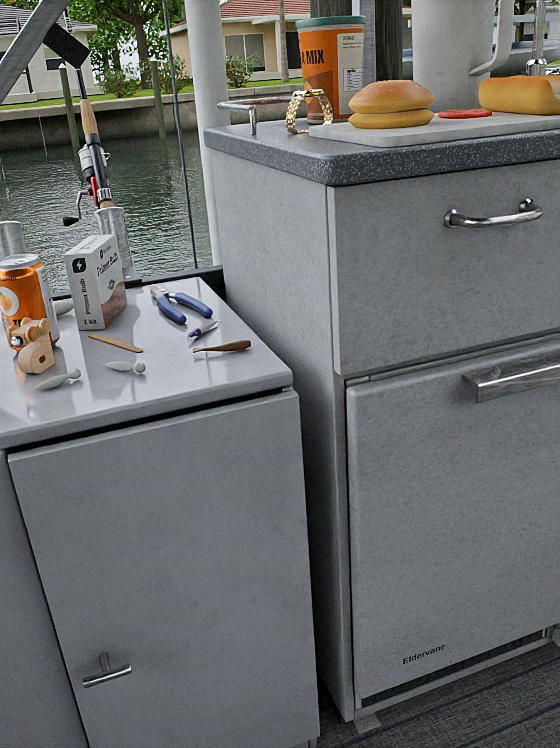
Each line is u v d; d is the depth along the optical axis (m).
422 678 1.047
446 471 0.862
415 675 0.996
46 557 0.740
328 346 0.775
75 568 0.758
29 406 0.743
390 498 0.845
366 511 0.839
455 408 0.828
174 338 0.902
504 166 0.739
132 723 0.876
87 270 0.916
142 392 0.756
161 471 0.751
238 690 0.920
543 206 0.777
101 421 0.724
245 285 1.056
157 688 0.868
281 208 0.829
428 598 0.941
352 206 0.693
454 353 0.839
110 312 0.973
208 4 1.351
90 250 0.920
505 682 1.145
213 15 1.364
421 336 0.784
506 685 1.139
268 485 0.809
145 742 0.897
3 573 0.750
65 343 0.913
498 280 0.793
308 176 0.702
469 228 0.752
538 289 0.820
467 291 0.783
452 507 0.890
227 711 0.928
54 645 0.810
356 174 0.667
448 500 0.883
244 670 0.910
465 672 1.087
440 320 0.785
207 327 0.911
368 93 0.746
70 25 1.251
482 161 0.711
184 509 0.780
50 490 0.712
